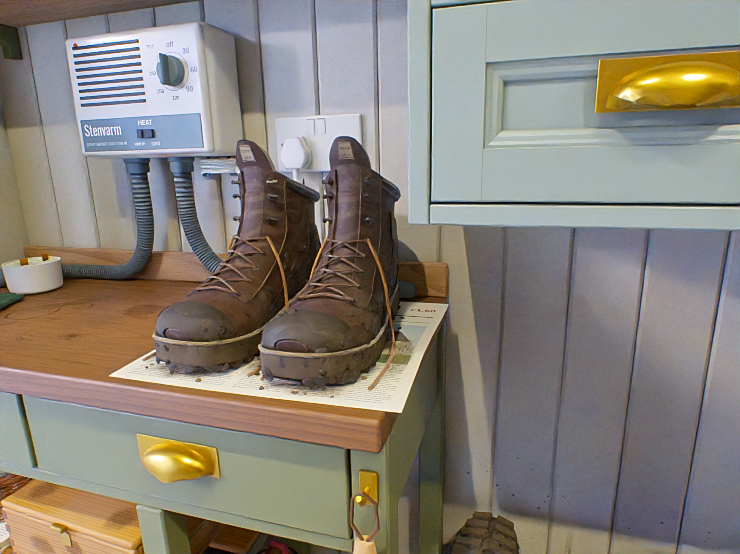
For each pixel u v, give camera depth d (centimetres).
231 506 50.6
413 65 37.4
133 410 48.3
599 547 79.5
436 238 74.8
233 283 55.5
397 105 71.6
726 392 68.0
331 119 74.1
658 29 32.2
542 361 74.7
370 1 69.1
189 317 48.0
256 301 54.7
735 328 65.7
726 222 34.0
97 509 66.0
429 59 37.1
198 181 84.7
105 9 79.1
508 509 82.7
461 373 79.1
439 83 37.1
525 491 80.9
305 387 46.1
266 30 74.5
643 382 71.0
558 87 35.6
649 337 69.2
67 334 62.7
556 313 72.2
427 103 37.8
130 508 66.1
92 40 72.8
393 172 74.2
